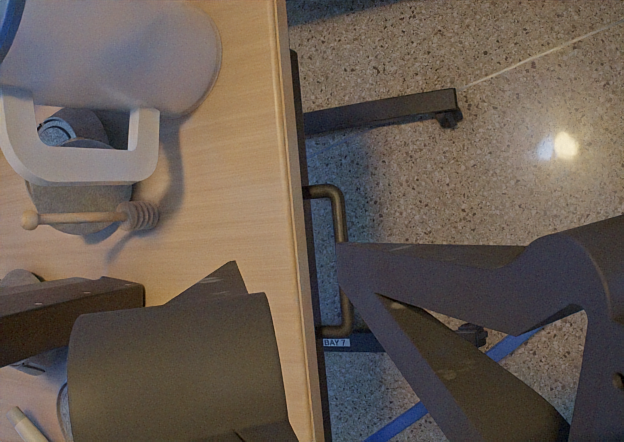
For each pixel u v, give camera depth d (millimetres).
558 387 1033
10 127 225
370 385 1210
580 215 1006
